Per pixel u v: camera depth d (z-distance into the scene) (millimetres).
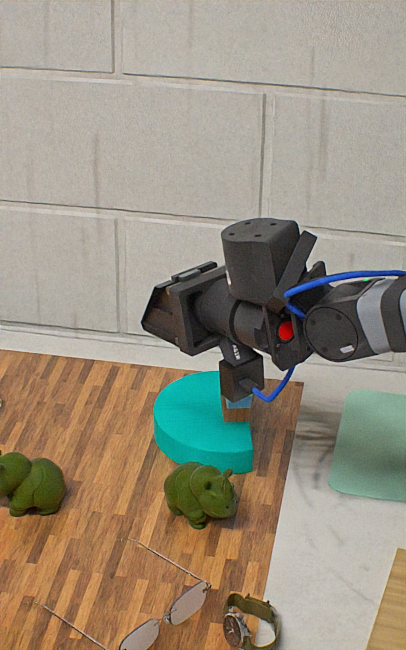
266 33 1477
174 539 1287
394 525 1316
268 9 1460
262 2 1456
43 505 1302
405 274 1045
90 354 1609
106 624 1172
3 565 1242
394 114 1506
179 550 1272
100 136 1590
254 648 1120
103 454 1416
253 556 1266
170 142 1578
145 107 1557
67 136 1598
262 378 1214
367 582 1235
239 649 1137
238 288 1091
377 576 1243
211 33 1489
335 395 1537
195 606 1185
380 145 1532
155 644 1150
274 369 1587
